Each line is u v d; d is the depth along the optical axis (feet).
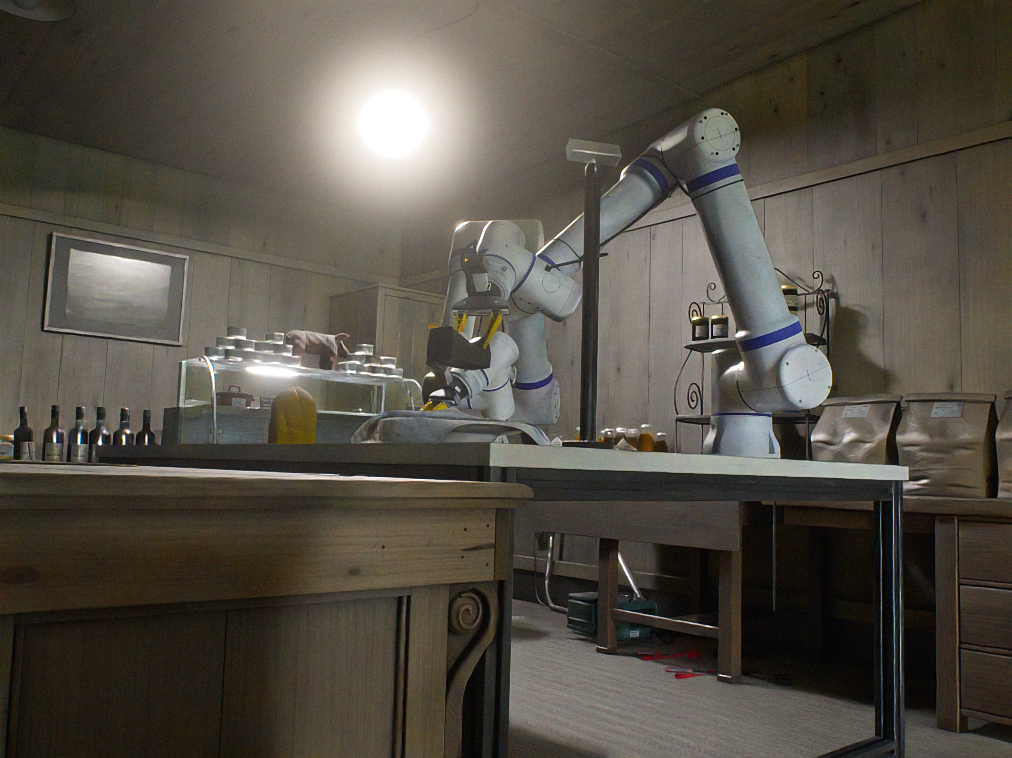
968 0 12.479
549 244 6.970
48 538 2.466
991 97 12.129
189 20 13.550
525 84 15.680
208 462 6.728
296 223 21.385
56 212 17.884
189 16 13.437
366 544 3.129
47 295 17.599
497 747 4.120
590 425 4.726
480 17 13.506
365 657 3.190
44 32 13.854
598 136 17.917
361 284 22.479
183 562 2.708
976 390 11.962
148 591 2.635
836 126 13.924
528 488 3.522
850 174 13.604
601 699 10.499
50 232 17.792
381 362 14.478
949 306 12.337
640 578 15.945
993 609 9.265
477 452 4.212
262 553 2.876
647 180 7.188
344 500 2.992
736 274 6.955
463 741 4.156
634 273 16.946
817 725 9.613
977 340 12.008
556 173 18.912
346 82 15.595
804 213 14.236
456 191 21.084
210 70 15.140
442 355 5.368
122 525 2.598
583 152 4.837
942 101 12.654
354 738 3.142
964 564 9.531
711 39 14.136
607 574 13.266
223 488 2.705
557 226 18.742
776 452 7.429
